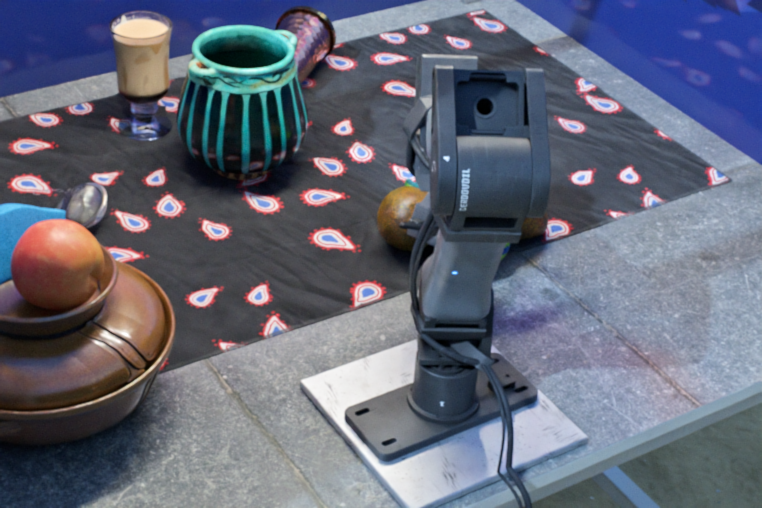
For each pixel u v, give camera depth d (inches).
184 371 56.88
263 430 54.35
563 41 82.03
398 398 55.09
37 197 66.23
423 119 54.53
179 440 53.67
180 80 75.64
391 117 73.91
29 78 73.79
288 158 67.14
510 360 58.52
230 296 60.93
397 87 76.52
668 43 75.49
